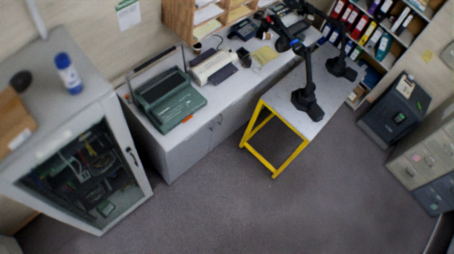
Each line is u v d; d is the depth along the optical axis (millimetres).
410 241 2464
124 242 2176
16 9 913
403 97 2436
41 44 1075
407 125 2510
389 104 2565
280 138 2871
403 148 2690
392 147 3021
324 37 2914
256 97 2395
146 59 1900
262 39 2267
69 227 2147
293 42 1765
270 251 2306
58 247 2040
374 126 2885
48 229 2096
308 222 2475
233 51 2019
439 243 2475
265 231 2390
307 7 2038
